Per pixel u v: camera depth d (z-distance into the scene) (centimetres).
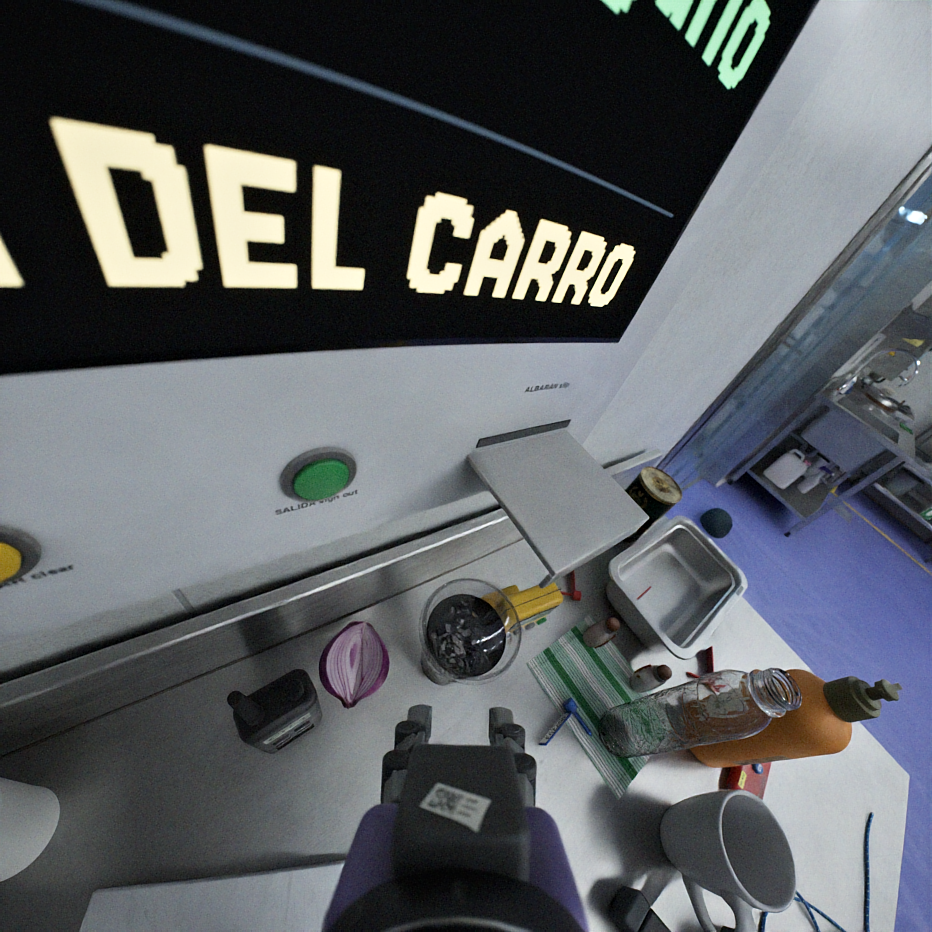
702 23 8.4
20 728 22.8
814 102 24.7
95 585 11.2
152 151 5.3
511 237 10.5
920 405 311.2
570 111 8.5
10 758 24.2
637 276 15.1
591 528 17.4
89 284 6.1
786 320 61.5
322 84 5.9
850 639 189.5
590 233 12.0
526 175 9.3
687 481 254.1
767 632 58.2
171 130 5.3
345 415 12.3
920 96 31.9
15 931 18.9
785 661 54.8
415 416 14.3
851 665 175.5
